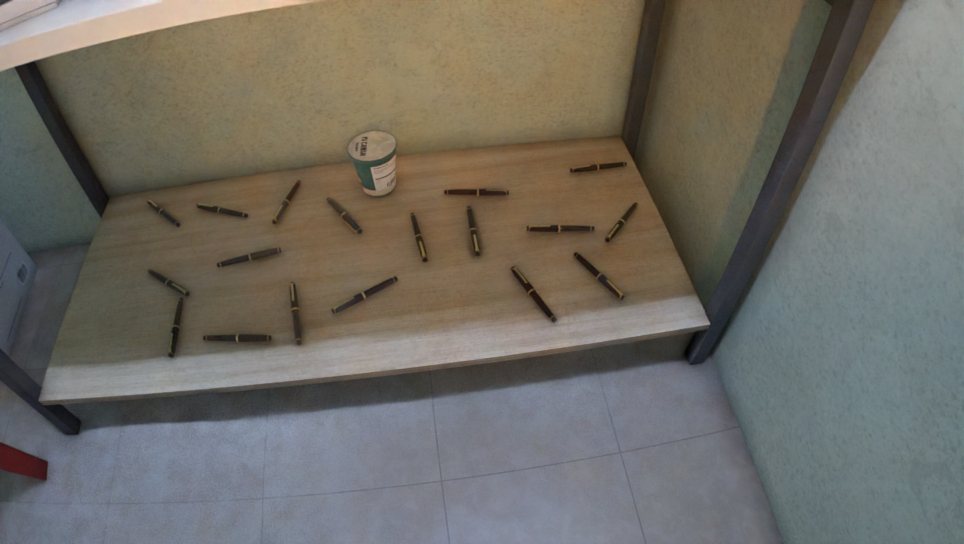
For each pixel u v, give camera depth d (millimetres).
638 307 936
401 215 1074
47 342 1023
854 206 598
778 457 810
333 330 903
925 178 480
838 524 655
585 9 1005
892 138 519
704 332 943
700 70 929
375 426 939
